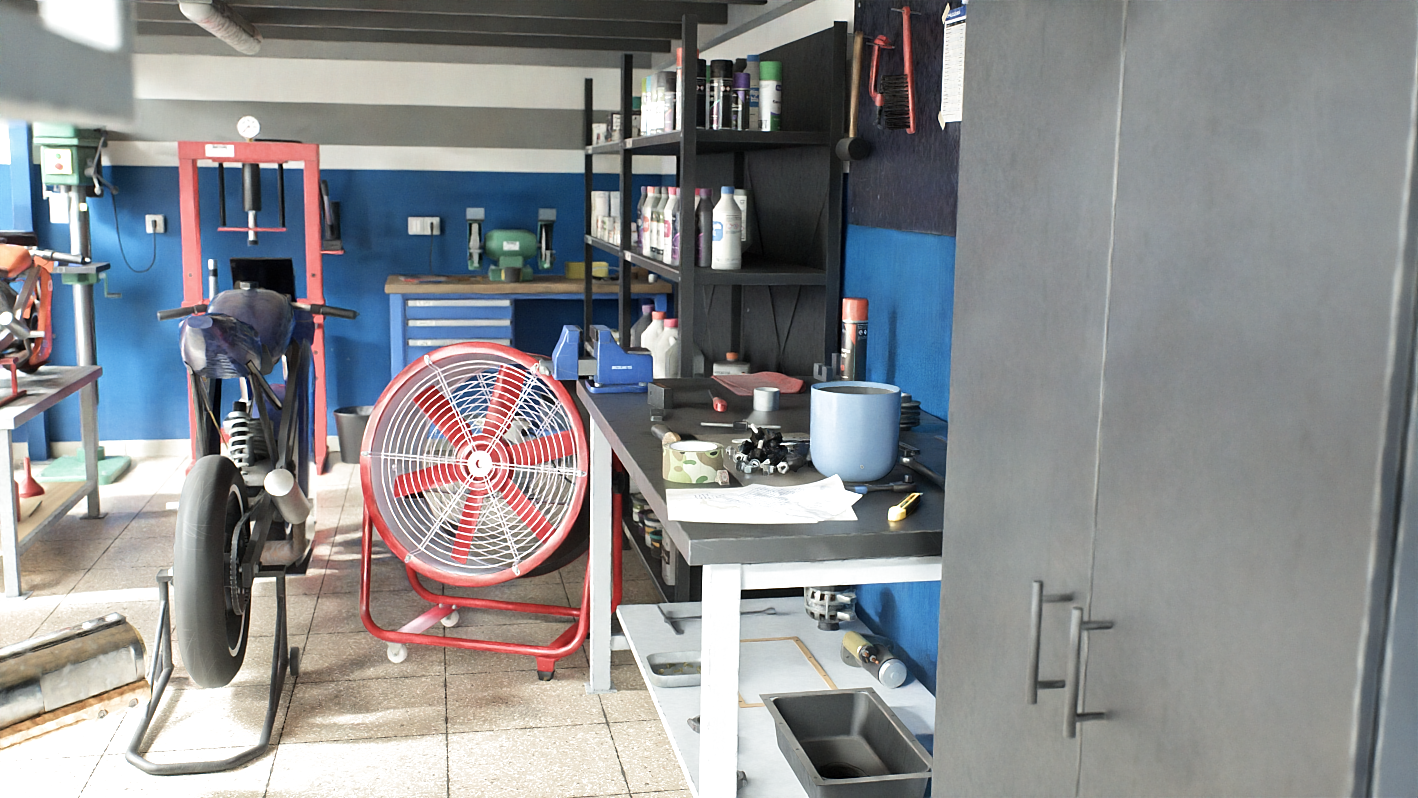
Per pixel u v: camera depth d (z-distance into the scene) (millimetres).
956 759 1805
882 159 3374
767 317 4568
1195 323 1221
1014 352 1605
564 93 6581
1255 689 1138
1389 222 969
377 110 6415
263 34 5678
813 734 2715
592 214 5901
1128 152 1334
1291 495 1086
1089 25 1409
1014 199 1598
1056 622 1506
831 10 3848
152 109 6211
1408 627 1008
